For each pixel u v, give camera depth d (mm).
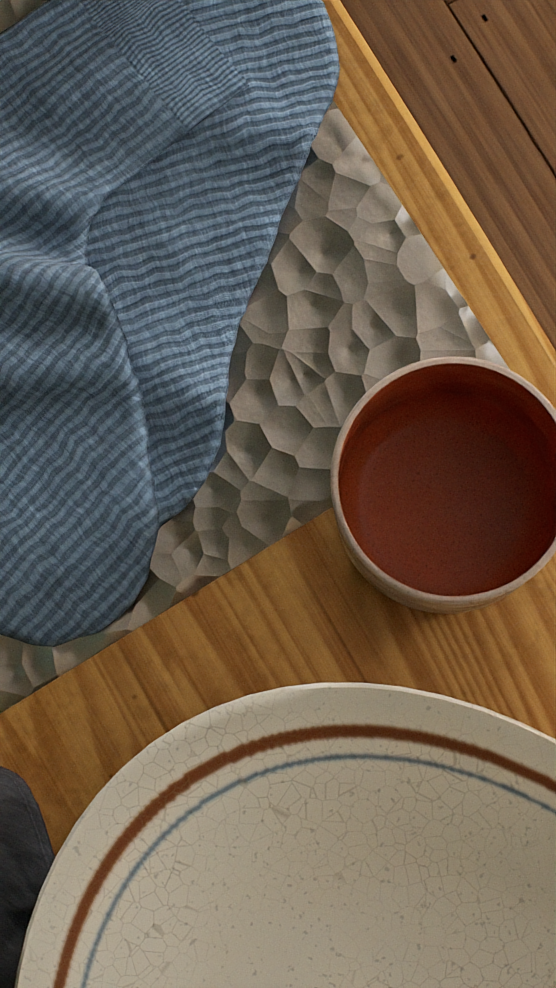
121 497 663
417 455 669
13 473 667
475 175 1583
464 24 1600
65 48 687
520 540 664
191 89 679
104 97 679
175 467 669
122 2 689
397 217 681
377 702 634
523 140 1585
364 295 678
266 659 665
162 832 637
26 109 685
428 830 640
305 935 644
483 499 667
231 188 680
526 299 1569
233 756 637
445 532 666
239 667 665
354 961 642
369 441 668
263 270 681
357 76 689
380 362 675
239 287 676
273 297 680
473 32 1599
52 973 630
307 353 677
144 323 674
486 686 660
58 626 664
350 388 675
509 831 636
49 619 664
